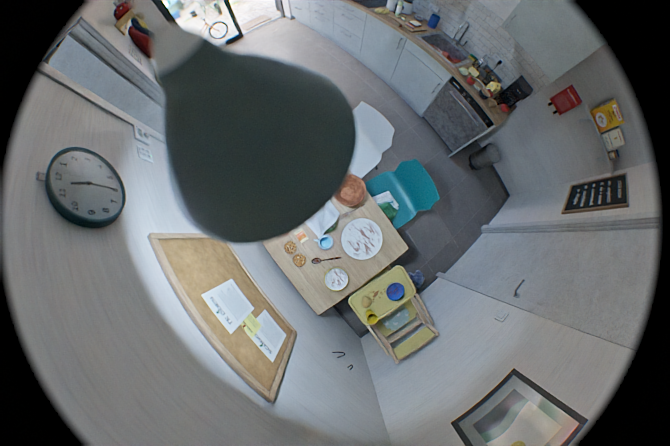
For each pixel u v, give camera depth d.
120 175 0.359
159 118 1.119
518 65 0.778
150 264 0.356
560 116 0.703
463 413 0.478
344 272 1.162
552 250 0.823
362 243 1.199
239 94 0.116
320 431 0.392
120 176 0.358
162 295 0.340
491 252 1.527
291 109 0.151
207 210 0.182
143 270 0.323
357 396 0.780
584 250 0.521
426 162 1.995
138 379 0.148
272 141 0.152
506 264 1.215
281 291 1.058
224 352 0.379
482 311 1.006
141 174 0.470
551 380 0.255
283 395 0.439
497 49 0.839
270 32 2.113
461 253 1.946
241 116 0.126
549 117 0.827
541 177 1.283
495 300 0.983
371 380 1.128
